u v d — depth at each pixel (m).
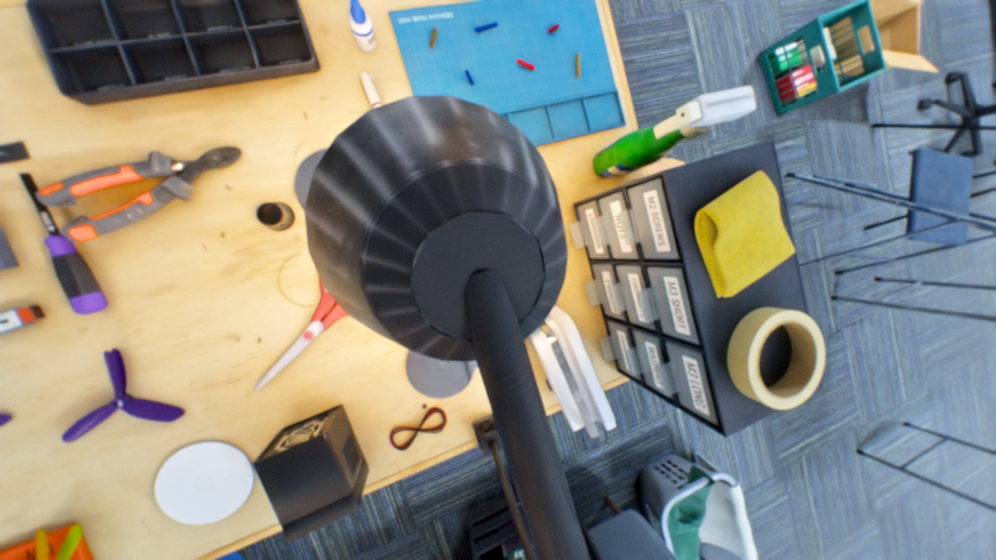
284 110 0.426
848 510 1.930
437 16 0.464
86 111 0.378
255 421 0.429
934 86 1.992
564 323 0.396
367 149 0.070
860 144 1.859
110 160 0.385
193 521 0.412
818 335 0.344
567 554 0.060
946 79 2.002
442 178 0.055
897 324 1.980
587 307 0.538
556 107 0.512
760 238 0.341
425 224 0.053
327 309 0.436
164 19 0.390
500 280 0.058
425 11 0.460
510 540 1.191
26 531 0.377
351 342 0.454
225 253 0.415
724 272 0.333
